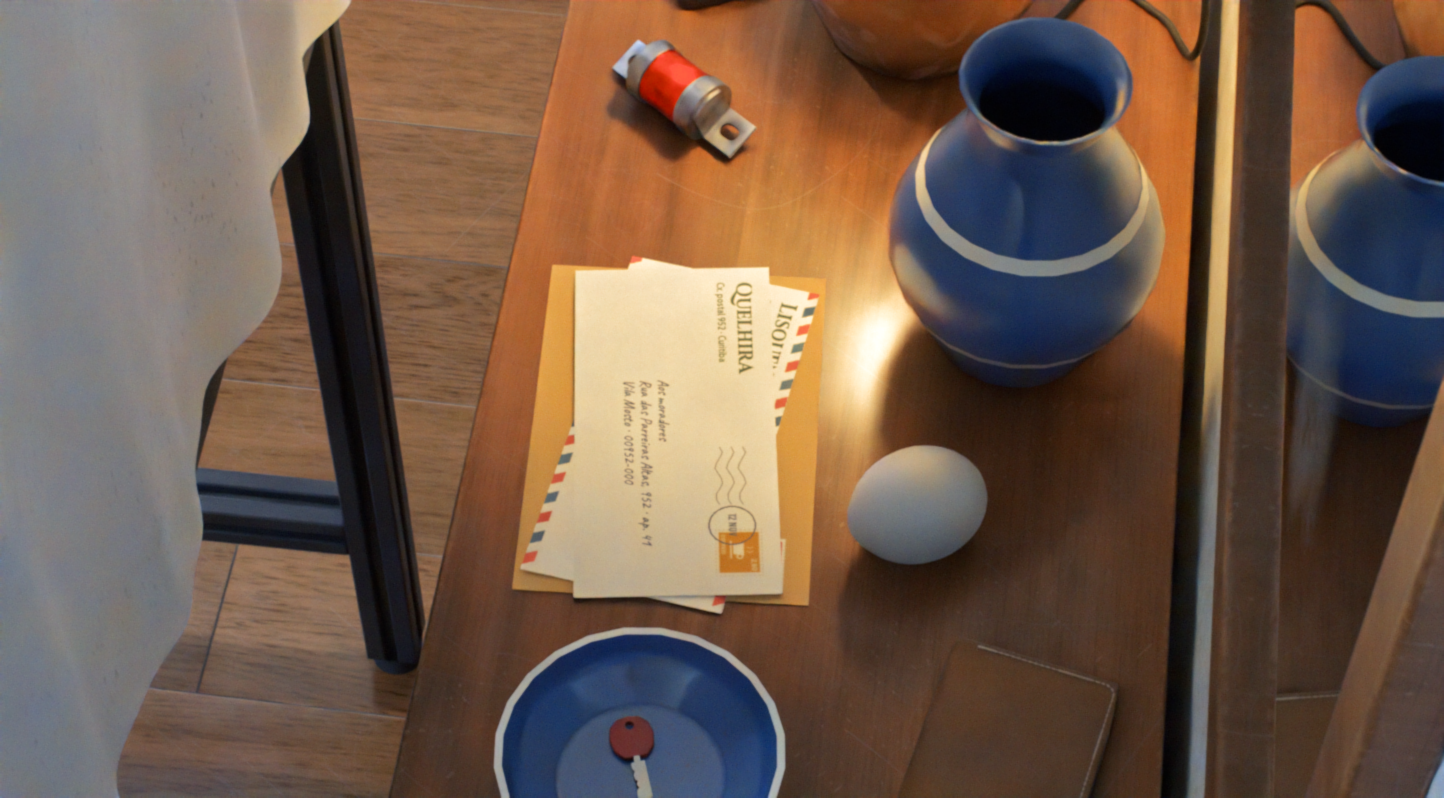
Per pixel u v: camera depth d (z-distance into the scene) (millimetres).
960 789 1541
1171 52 1872
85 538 1413
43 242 1286
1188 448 1830
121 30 1409
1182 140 1829
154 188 1500
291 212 2068
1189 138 1830
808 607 1628
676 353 1726
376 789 2491
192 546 1577
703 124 1811
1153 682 1601
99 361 1374
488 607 1626
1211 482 1647
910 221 1641
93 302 1353
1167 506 1668
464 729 1581
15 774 1331
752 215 1792
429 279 2814
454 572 1640
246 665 2562
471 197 2874
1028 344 1632
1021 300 1611
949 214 1614
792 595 1631
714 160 1817
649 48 1818
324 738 2520
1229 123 1790
